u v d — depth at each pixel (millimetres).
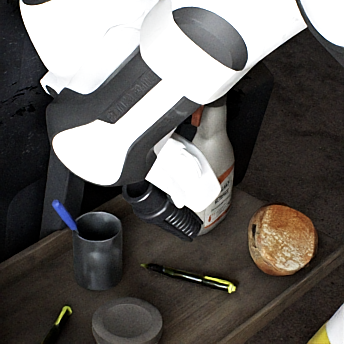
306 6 426
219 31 587
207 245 1328
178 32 595
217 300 1231
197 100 625
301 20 587
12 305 1207
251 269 1286
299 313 2470
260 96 1511
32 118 1181
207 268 1285
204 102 628
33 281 1249
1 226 1275
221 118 1278
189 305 1221
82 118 712
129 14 766
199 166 888
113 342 1067
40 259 1269
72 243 1309
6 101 1118
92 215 1244
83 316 1195
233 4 580
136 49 640
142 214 1026
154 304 1220
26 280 1250
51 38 797
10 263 1225
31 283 1245
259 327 1208
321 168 3061
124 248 1316
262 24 586
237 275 1275
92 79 735
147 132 685
